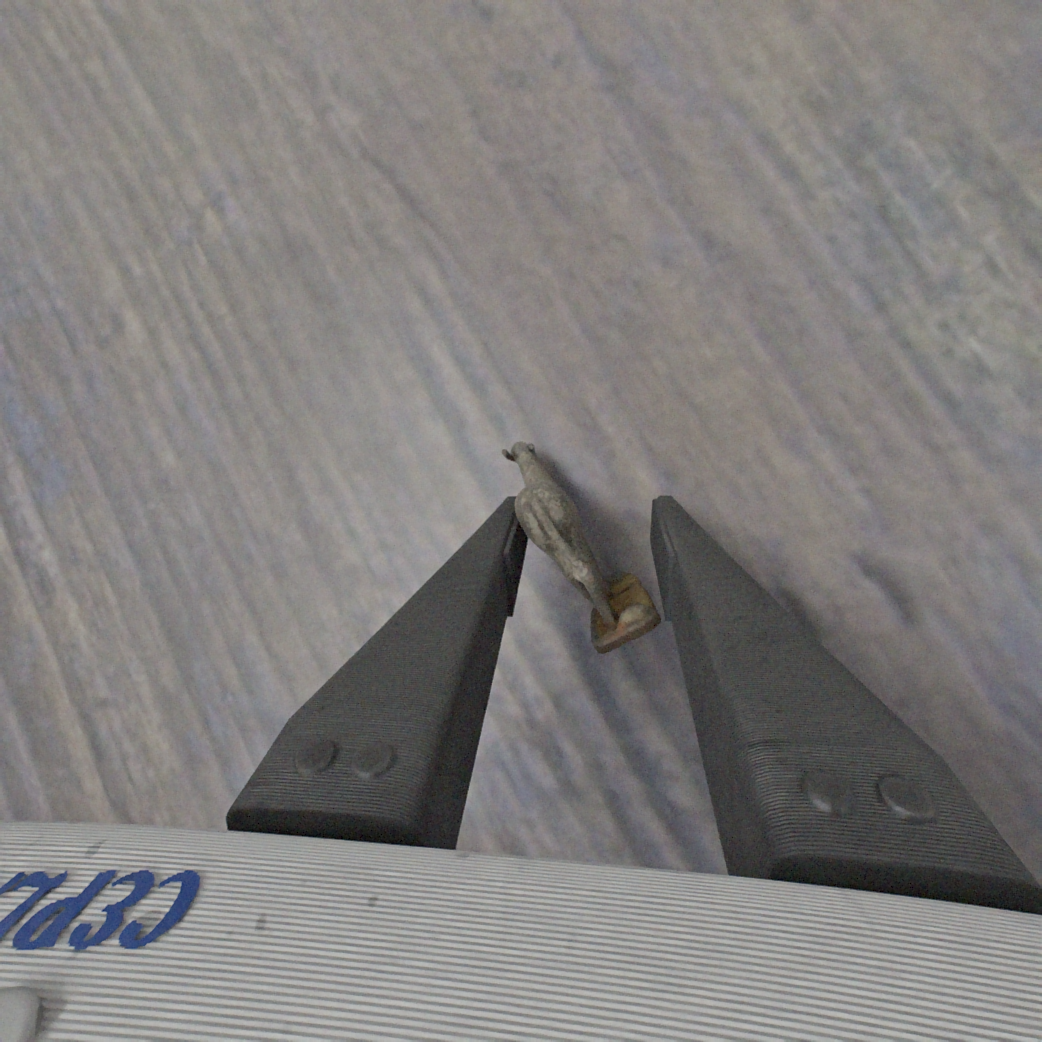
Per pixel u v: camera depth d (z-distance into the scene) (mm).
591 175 154
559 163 155
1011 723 128
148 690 169
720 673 68
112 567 174
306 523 163
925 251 137
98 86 185
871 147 141
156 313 177
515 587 111
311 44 172
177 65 180
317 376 165
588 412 150
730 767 59
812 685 63
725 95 148
